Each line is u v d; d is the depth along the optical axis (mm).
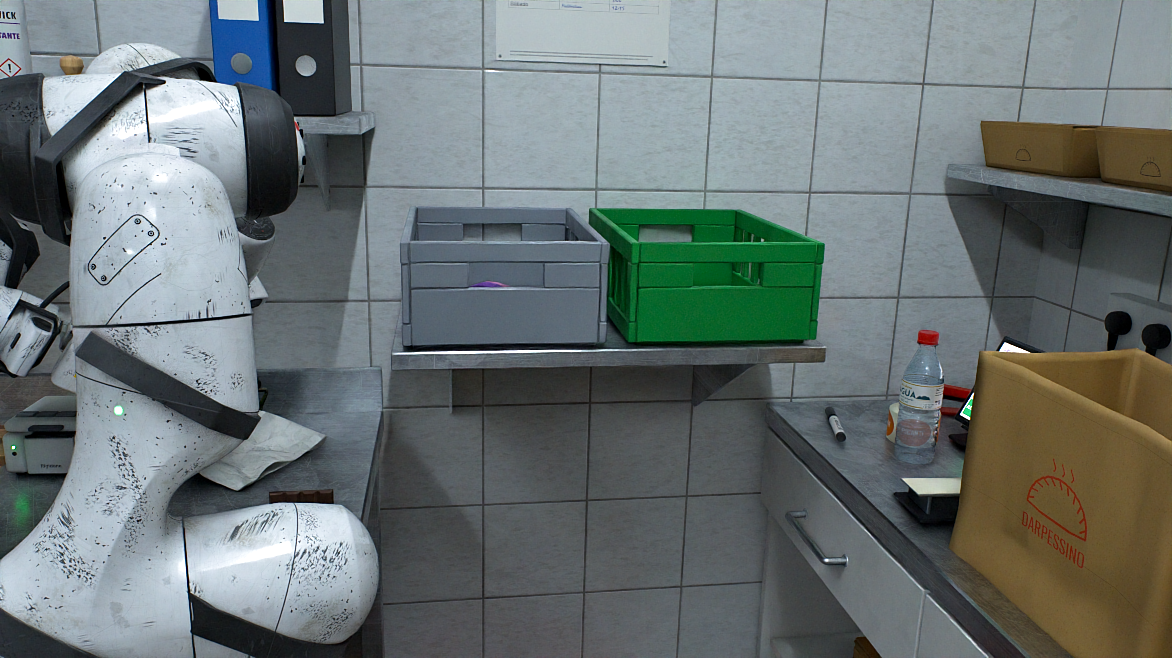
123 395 558
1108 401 1155
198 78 747
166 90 642
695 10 1548
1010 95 1677
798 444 1574
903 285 1740
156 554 575
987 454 1112
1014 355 1114
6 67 1269
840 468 1430
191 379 569
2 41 1260
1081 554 954
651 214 1598
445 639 1775
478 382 1654
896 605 1235
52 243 1479
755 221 1523
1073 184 1327
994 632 1014
